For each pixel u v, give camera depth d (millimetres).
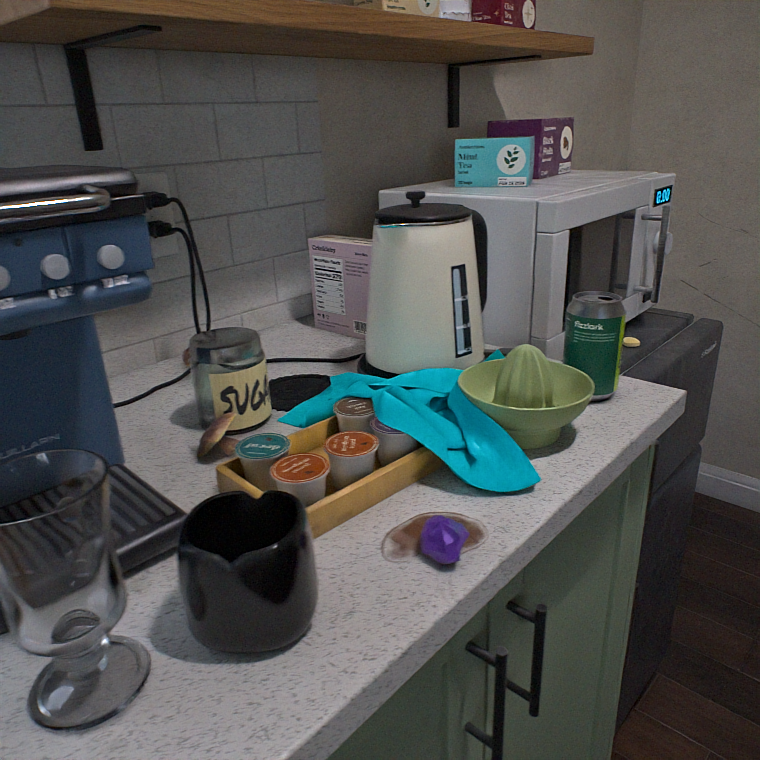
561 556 676
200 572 386
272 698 382
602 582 804
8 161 735
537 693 587
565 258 905
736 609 1656
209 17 627
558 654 742
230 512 454
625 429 684
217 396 685
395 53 1017
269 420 739
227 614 392
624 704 1286
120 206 419
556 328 935
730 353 1970
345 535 529
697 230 1927
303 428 693
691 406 1140
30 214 345
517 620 607
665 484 1151
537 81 1527
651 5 1829
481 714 595
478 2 1126
